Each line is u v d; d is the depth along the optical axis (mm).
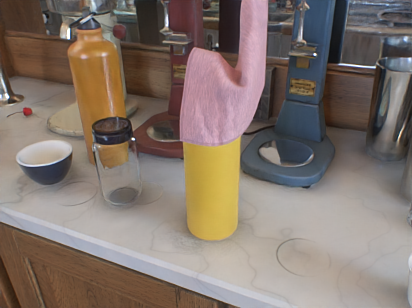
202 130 427
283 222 549
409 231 529
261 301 435
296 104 700
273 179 625
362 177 652
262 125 842
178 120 799
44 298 717
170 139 721
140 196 608
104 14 777
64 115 851
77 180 651
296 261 481
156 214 567
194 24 710
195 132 432
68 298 676
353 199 596
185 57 748
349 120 806
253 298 438
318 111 689
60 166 616
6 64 1141
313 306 421
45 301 722
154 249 502
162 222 551
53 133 815
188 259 486
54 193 617
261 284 449
